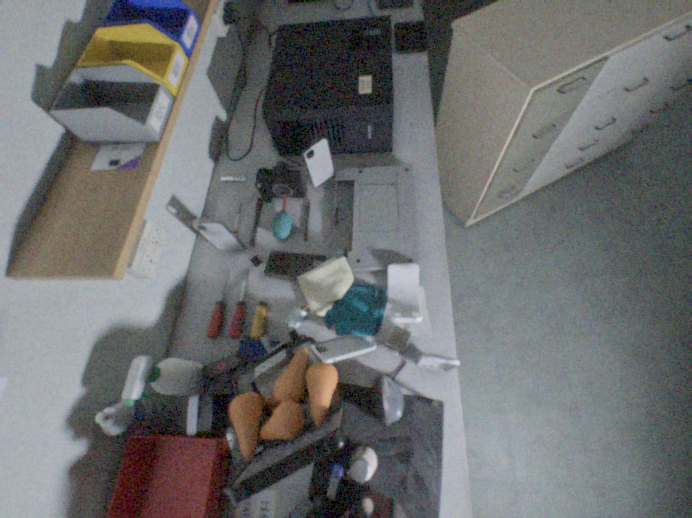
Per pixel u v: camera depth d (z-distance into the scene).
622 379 1.408
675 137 1.882
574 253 1.661
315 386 0.650
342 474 0.694
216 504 0.660
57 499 0.566
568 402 1.393
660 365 1.414
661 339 1.456
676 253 1.607
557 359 1.467
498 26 1.107
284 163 0.943
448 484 0.669
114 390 0.687
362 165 1.032
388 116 0.912
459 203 1.709
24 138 0.519
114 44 0.634
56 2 0.573
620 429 1.335
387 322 0.818
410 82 1.164
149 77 0.571
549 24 1.084
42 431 0.542
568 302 1.564
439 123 1.524
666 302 1.518
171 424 0.757
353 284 0.862
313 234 0.947
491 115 1.185
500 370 1.473
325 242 0.932
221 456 0.682
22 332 0.514
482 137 1.289
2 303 0.487
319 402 0.632
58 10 0.576
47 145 0.555
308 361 0.737
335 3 1.403
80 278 0.482
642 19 1.048
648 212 1.710
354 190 0.961
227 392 0.789
